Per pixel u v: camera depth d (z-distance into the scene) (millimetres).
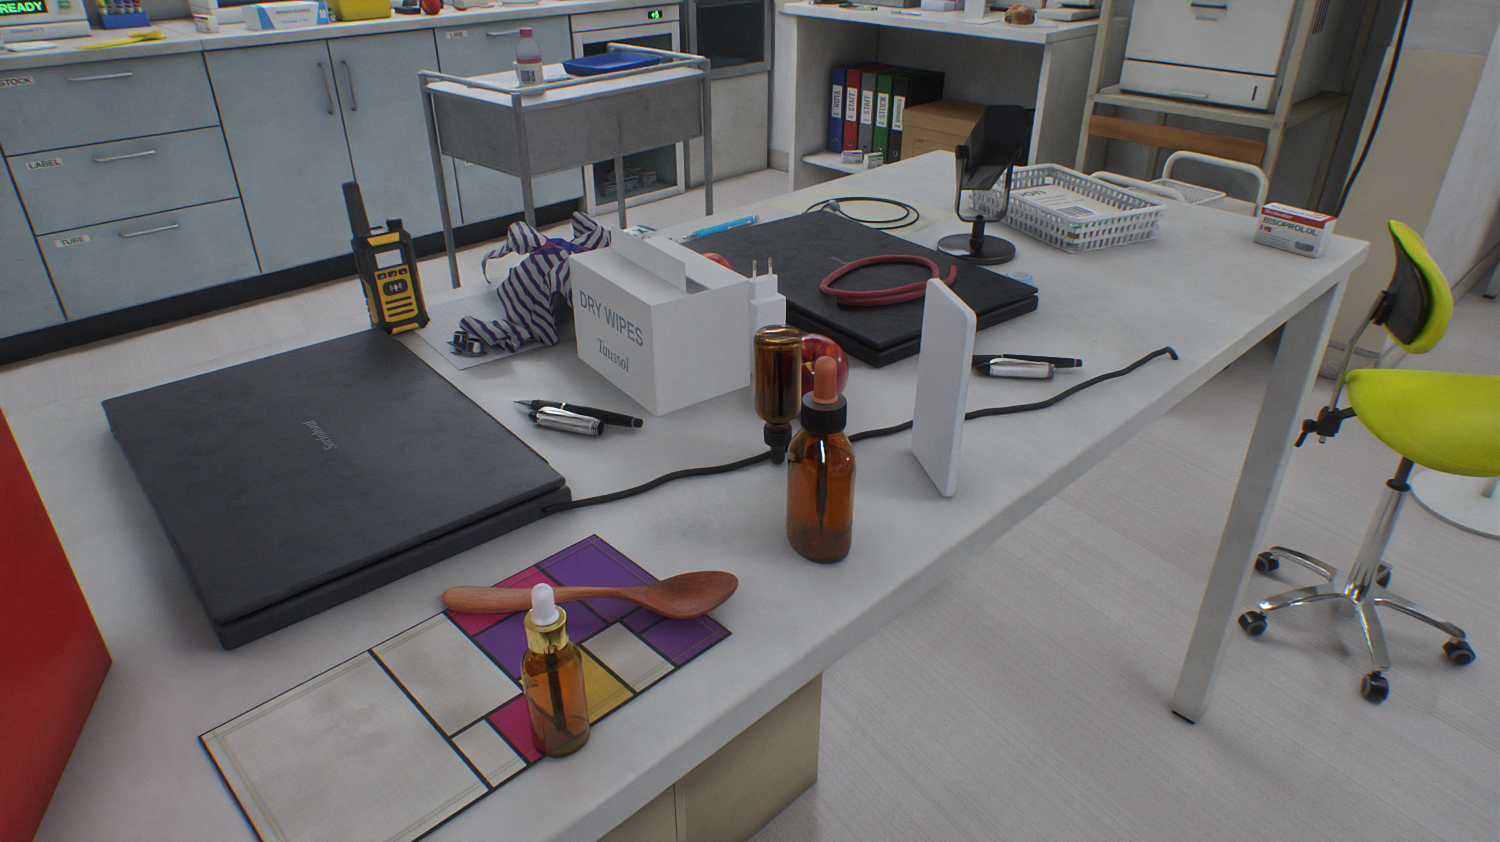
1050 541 2189
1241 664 1845
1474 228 3199
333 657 599
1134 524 2248
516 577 665
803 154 4212
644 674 584
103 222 2988
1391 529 1799
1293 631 1926
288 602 618
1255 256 1245
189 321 3286
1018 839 1507
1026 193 1406
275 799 504
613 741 540
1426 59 2470
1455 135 2480
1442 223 2760
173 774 520
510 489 713
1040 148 3341
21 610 500
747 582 663
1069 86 3330
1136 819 1539
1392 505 1773
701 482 774
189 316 3316
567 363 966
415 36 3463
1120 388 919
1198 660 1651
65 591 547
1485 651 1876
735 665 593
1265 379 2906
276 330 3220
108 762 527
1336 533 2217
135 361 3011
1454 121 2472
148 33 2964
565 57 3921
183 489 713
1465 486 2343
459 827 491
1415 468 2464
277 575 625
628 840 1112
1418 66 2487
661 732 546
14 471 510
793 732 1482
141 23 3212
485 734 543
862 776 1613
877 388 919
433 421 803
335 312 3355
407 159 3604
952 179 1568
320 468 739
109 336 3164
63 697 530
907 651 1875
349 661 593
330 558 640
